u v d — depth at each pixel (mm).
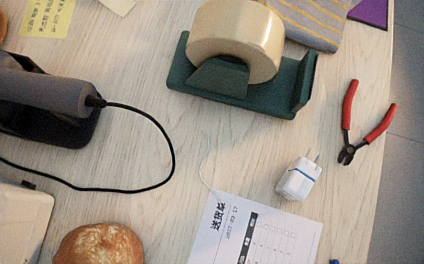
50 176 377
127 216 374
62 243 326
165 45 432
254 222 380
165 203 380
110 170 386
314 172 350
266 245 374
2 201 254
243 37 288
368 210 391
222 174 393
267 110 396
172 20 443
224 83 358
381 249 1242
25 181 340
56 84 275
